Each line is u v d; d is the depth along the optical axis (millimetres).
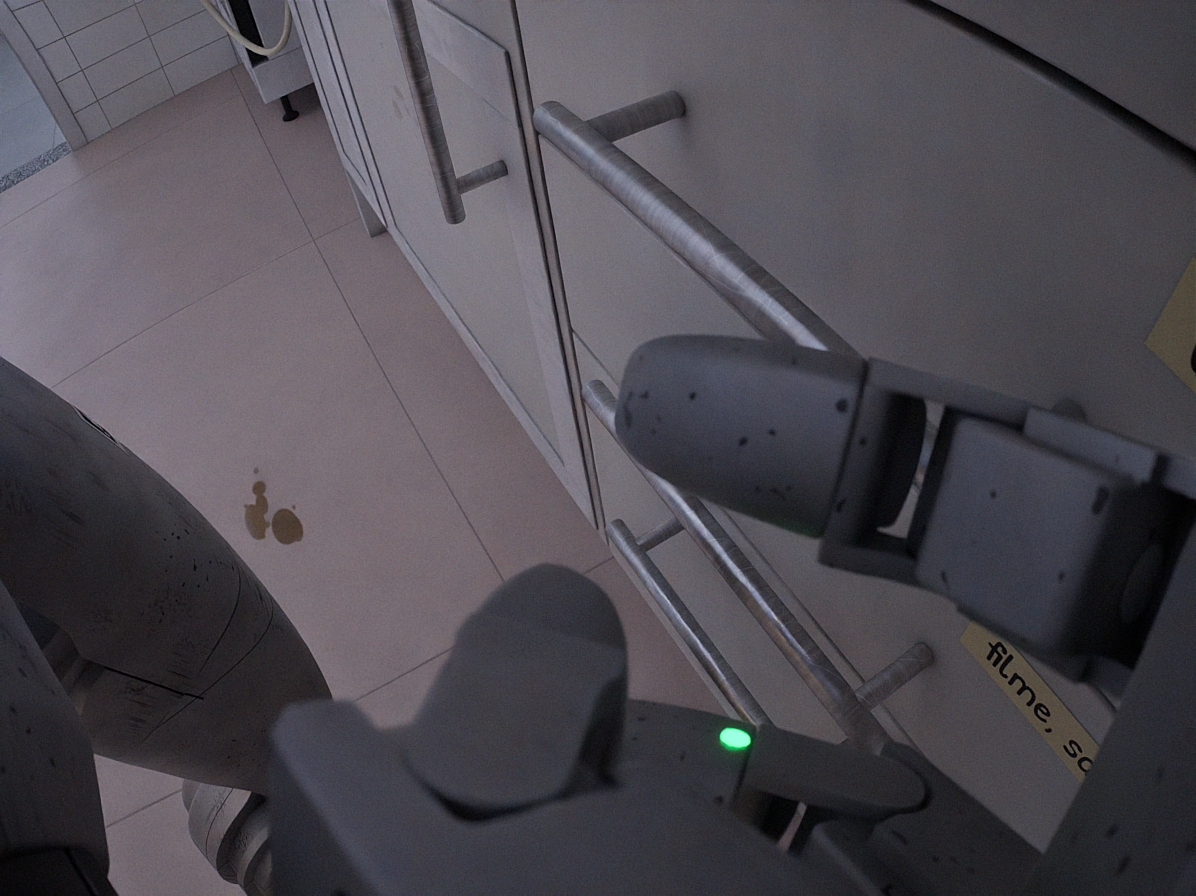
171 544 223
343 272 1218
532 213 429
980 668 241
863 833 95
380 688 805
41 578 175
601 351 450
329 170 1416
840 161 191
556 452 707
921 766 109
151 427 1064
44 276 1366
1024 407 86
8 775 70
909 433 102
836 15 161
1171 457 66
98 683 207
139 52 1654
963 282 173
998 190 148
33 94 2099
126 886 671
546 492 935
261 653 282
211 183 1461
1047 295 150
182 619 232
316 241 1279
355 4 576
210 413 1066
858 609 309
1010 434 79
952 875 82
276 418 1046
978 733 259
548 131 238
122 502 203
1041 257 146
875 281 204
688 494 317
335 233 1286
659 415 101
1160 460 66
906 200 176
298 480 979
